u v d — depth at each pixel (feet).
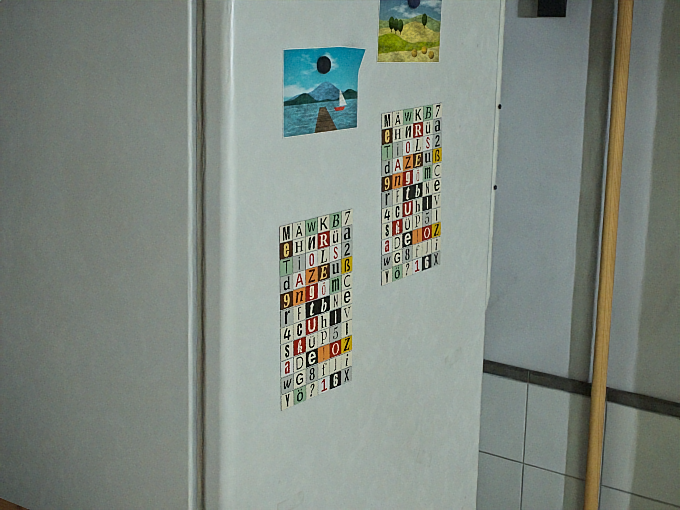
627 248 6.475
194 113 4.518
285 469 4.947
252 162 4.513
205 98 4.443
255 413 4.739
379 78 5.083
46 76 4.980
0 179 5.275
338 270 5.037
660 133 6.265
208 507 4.752
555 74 6.588
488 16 5.713
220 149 4.431
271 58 4.515
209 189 4.493
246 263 4.568
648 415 6.513
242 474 4.729
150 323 4.805
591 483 6.624
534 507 7.052
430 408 5.800
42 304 5.220
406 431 5.655
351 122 4.967
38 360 5.296
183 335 4.697
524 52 6.686
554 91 6.607
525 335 6.948
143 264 4.780
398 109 5.227
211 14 4.358
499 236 6.959
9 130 5.185
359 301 5.198
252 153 4.506
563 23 6.514
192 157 4.543
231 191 4.456
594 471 6.607
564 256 6.717
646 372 6.512
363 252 5.170
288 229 4.734
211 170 4.472
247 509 4.785
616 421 6.638
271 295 4.714
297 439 4.983
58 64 4.922
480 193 5.889
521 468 7.067
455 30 5.501
